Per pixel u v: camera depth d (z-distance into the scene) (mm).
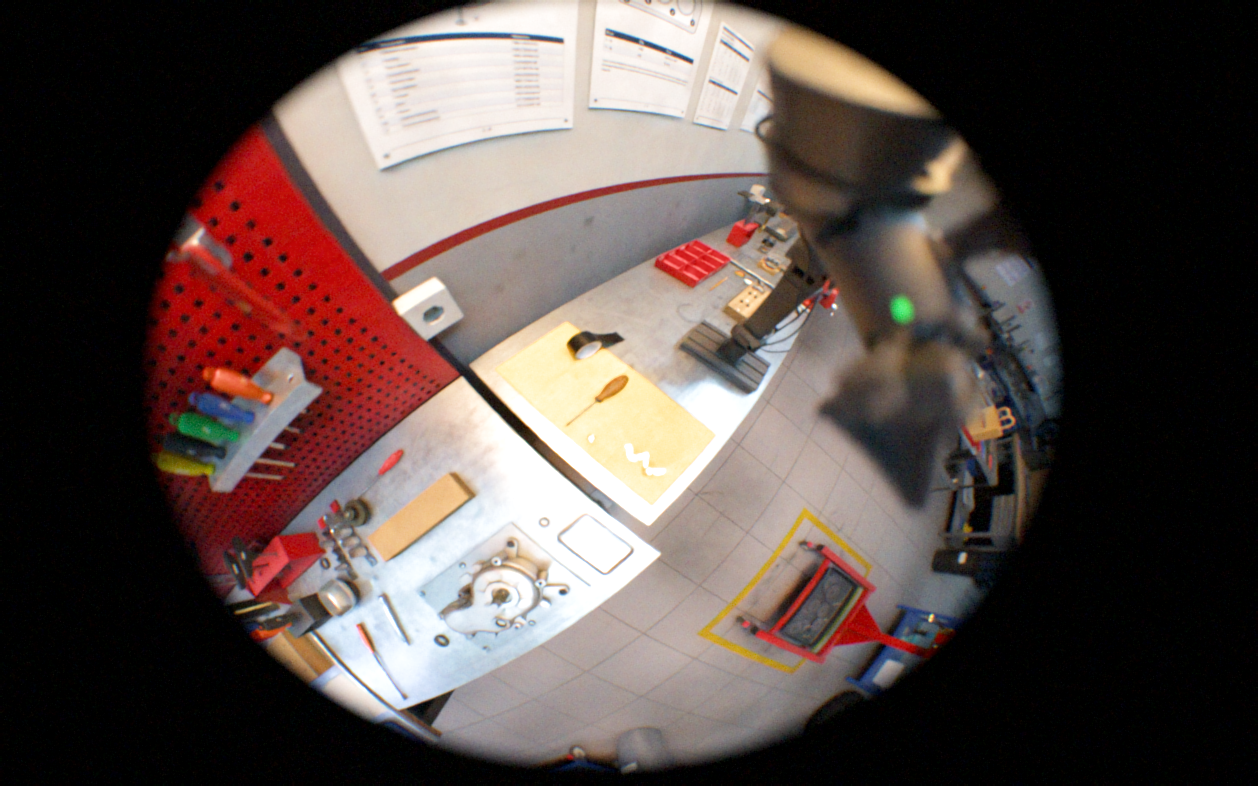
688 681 661
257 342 149
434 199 237
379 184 168
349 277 210
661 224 680
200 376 91
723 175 633
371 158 135
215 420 121
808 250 200
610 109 247
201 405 87
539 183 323
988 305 1044
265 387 182
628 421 543
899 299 58
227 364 133
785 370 1702
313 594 215
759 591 973
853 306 81
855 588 754
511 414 1040
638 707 551
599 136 293
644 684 660
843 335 1994
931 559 878
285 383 192
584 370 593
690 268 775
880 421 54
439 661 227
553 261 520
